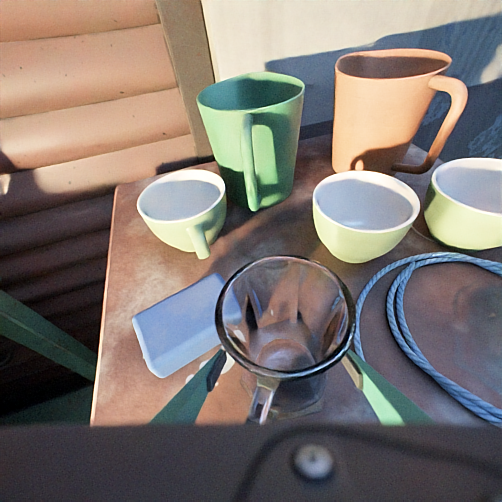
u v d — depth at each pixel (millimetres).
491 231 218
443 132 263
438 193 235
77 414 689
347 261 266
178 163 487
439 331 212
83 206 505
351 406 183
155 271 285
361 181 269
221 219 274
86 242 558
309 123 448
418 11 382
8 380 800
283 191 329
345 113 303
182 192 314
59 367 851
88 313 711
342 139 328
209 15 317
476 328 210
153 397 200
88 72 361
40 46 345
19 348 735
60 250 552
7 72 346
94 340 812
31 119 392
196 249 243
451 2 388
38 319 495
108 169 464
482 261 242
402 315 217
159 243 315
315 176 377
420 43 412
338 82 293
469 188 276
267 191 315
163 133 444
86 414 687
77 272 606
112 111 411
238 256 288
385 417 79
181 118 435
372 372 97
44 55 349
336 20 357
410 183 345
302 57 375
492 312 218
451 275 245
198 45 358
